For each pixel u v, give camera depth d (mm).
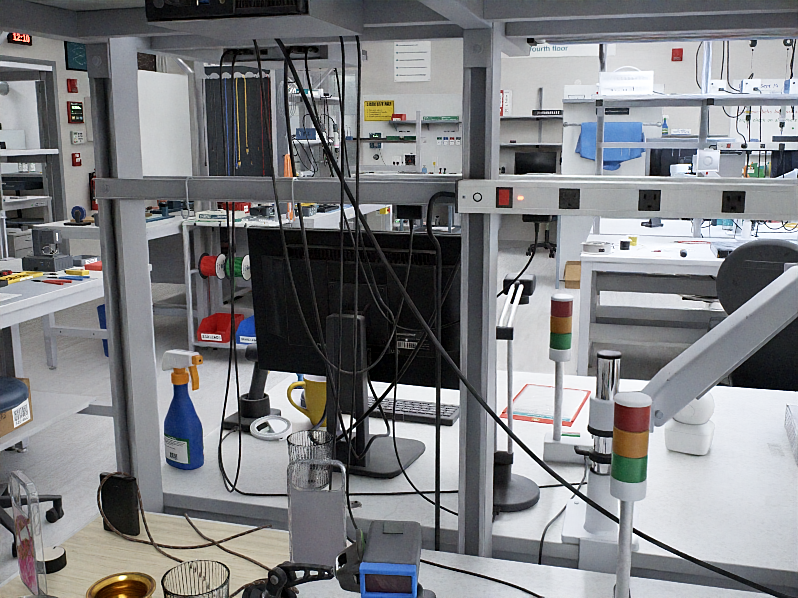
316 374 1640
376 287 1459
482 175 1147
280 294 1592
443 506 1379
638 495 944
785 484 1454
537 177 1176
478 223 1161
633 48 9477
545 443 1556
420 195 1138
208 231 5379
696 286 4824
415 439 1680
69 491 3348
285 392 1987
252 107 5156
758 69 9163
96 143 1265
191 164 5295
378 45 10271
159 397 4540
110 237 1318
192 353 1493
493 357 1206
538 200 1053
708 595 1108
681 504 1380
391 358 1573
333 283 1533
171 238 5591
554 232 10106
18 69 3291
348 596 1112
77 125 8608
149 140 4816
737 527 1298
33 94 11741
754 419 1784
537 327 6124
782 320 1218
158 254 5641
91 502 3248
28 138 11897
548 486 1449
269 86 5101
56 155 8350
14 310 2671
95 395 4576
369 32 1235
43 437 3944
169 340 5783
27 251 6936
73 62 8479
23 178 11199
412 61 10189
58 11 1117
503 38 1191
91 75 1241
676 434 1594
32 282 3025
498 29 1113
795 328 2287
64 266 3302
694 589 1123
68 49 8392
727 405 1877
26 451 3768
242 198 1211
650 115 7454
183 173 5204
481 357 1196
